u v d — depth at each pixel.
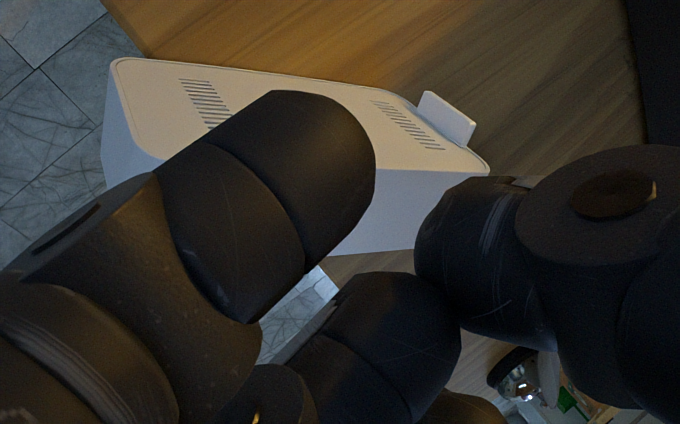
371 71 0.237
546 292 0.056
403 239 0.192
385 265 0.343
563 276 0.051
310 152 0.052
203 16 0.183
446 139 0.212
